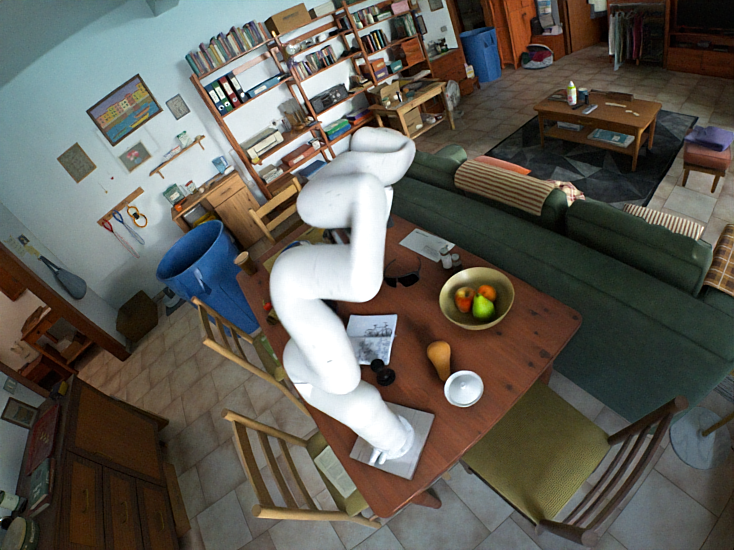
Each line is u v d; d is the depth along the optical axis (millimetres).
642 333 742
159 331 3017
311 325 481
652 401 836
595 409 1222
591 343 974
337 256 457
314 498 1422
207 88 2591
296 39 3041
